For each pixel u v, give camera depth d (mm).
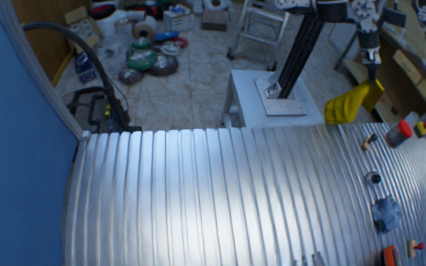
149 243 317
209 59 1803
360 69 1813
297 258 317
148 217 346
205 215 360
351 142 498
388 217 319
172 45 1761
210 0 1918
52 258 231
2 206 151
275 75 881
